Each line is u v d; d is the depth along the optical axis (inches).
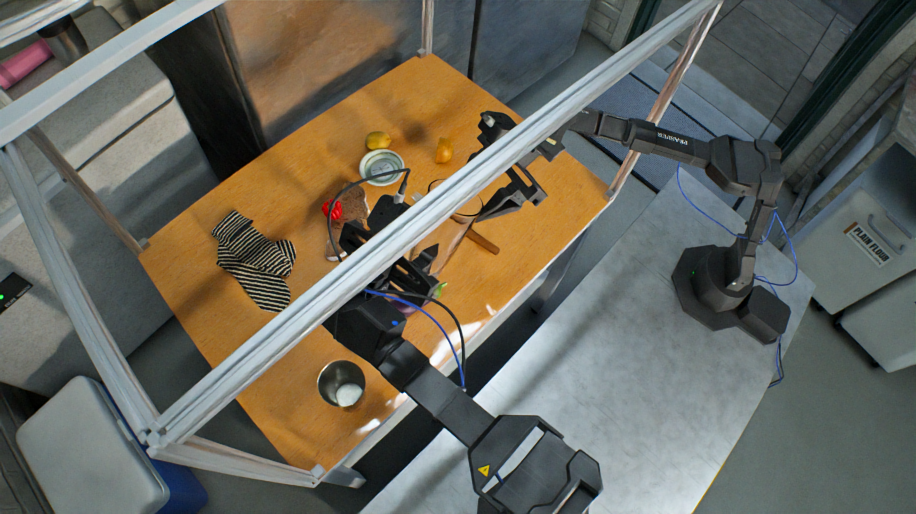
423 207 15.68
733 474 59.58
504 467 34.56
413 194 41.64
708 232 44.93
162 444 11.79
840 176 63.53
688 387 38.10
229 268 36.76
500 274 39.03
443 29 52.07
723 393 38.02
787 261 44.37
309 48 39.65
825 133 70.50
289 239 38.95
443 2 48.59
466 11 52.70
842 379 66.62
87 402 43.24
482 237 39.64
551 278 58.39
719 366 39.06
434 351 35.94
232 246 37.46
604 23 91.40
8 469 42.20
